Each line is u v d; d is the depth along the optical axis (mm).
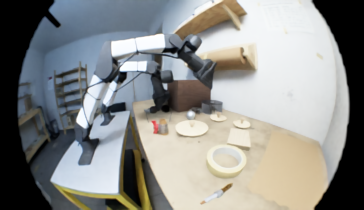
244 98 499
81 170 155
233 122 400
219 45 563
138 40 249
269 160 164
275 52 274
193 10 651
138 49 259
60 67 953
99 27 1171
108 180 172
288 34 166
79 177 124
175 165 207
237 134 294
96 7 535
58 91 1029
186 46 324
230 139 271
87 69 1579
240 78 498
